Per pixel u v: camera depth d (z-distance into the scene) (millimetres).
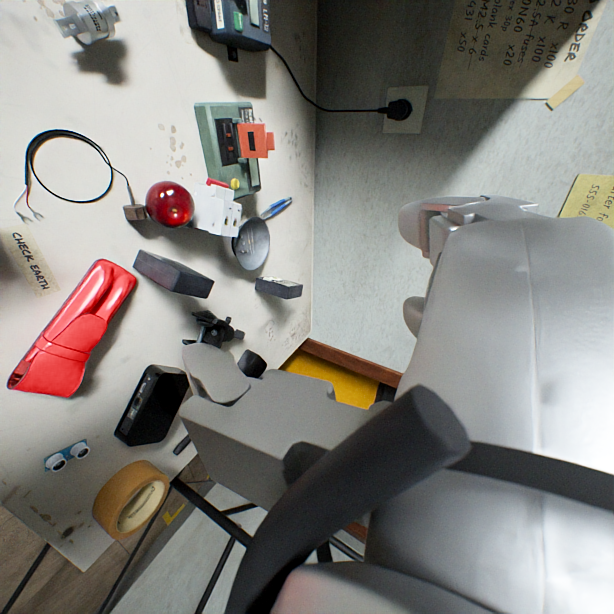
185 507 1891
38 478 370
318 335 1034
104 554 1439
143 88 349
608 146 475
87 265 350
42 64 271
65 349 334
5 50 250
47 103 281
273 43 503
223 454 71
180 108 394
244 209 555
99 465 440
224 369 89
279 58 524
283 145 601
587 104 466
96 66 305
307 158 690
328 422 63
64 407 373
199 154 439
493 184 576
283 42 522
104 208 349
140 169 372
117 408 439
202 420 71
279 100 554
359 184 712
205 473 2003
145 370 458
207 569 1638
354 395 1211
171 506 1784
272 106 543
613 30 421
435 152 601
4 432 325
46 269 316
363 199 724
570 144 496
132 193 358
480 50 499
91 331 352
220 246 528
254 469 66
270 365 819
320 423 63
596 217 520
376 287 821
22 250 295
